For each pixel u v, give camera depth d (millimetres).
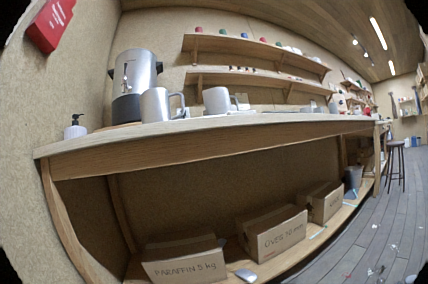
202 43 849
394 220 430
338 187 774
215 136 359
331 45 1484
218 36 794
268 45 919
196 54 869
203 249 505
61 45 217
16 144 96
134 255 663
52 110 264
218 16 1026
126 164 292
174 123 304
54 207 198
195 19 954
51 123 264
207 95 461
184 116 881
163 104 371
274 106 1122
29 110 143
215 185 940
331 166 1366
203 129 331
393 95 1908
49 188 198
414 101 1088
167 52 878
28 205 111
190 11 944
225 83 974
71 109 391
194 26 949
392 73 1533
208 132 354
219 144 361
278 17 1130
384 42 727
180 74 903
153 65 593
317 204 740
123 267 522
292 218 613
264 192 1051
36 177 173
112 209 680
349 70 1938
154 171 829
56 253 147
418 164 669
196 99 930
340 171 1406
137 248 721
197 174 908
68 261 180
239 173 995
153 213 808
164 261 427
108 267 391
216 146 359
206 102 465
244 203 997
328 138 1364
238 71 844
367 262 330
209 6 978
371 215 707
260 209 810
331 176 1363
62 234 195
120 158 288
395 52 759
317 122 490
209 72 786
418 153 901
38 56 117
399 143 675
